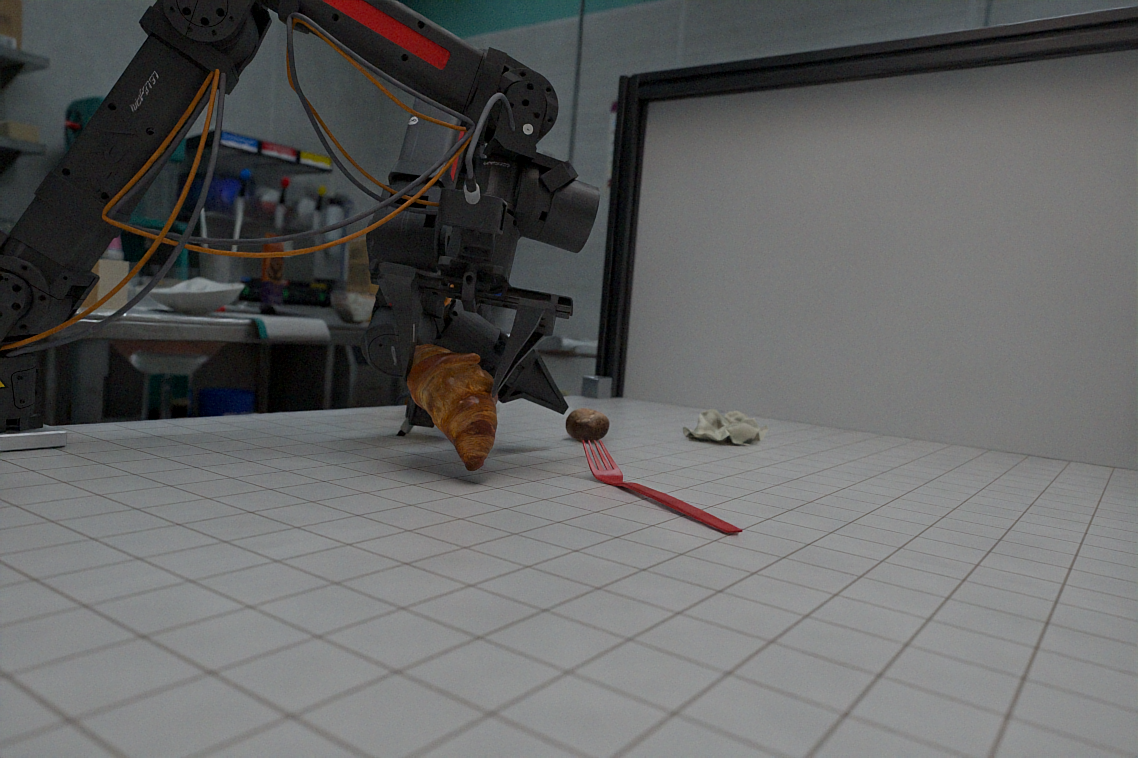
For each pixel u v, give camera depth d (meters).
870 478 0.814
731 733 0.279
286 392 4.515
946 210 1.155
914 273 1.179
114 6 3.822
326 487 0.590
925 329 1.172
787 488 0.725
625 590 0.416
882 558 0.518
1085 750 0.290
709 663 0.334
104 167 0.634
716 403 1.358
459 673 0.307
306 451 0.722
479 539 0.487
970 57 1.101
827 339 1.251
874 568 0.494
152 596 0.361
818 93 1.257
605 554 0.476
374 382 4.314
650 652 0.340
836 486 0.755
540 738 0.265
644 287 1.434
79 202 0.628
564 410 0.852
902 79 1.188
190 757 0.241
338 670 0.302
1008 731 0.299
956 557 0.536
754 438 1.026
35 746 0.242
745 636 0.367
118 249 3.296
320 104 4.721
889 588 0.456
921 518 0.646
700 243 1.372
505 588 0.404
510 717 0.277
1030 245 1.097
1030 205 1.097
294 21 0.650
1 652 0.300
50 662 0.294
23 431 0.647
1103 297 1.052
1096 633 0.413
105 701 0.270
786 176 1.286
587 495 0.631
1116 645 0.398
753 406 1.320
